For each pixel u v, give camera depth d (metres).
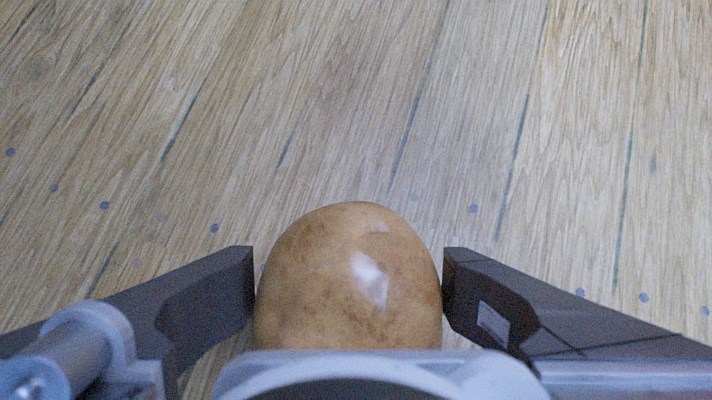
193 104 0.234
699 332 0.197
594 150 0.229
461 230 0.212
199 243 0.207
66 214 0.211
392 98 0.238
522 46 0.252
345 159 0.224
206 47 0.247
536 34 0.255
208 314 0.130
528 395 0.058
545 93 0.241
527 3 0.263
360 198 0.217
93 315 0.076
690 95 0.242
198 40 0.249
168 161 0.222
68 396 0.066
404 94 0.239
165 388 0.084
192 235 0.209
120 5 0.257
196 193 0.216
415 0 0.262
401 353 0.064
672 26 0.259
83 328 0.074
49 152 0.222
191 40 0.249
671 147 0.231
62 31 0.249
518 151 0.228
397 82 0.242
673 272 0.207
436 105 0.237
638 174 0.225
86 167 0.220
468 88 0.241
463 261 0.142
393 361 0.056
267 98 0.236
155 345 0.087
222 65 0.243
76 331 0.073
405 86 0.241
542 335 0.093
